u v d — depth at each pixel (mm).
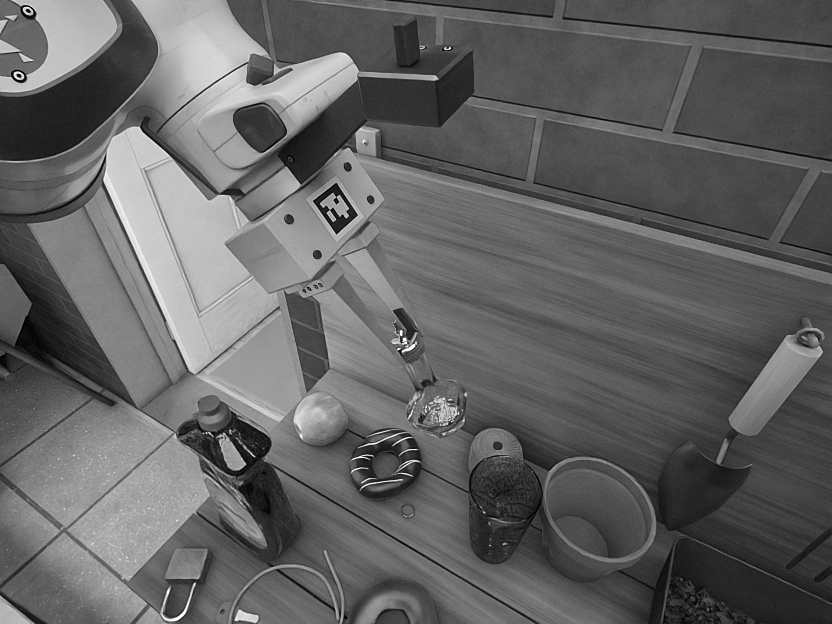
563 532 651
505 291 570
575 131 455
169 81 258
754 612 569
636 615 582
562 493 639
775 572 610
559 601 594
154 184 1551
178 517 1532
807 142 373
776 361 412
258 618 576
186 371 1985
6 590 1370
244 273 2041
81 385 1711
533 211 491
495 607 588
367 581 610
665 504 583
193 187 1682
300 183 302
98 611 1331
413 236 593
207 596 596
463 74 227
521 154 494
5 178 234
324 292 337
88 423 1800
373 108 229
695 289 453
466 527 662
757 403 439
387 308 698
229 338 2075
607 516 635
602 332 534
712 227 442
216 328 1988
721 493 529
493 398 694
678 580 585
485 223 529
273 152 282
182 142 276
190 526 661
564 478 623
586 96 433
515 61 446
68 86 212
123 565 1422
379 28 494
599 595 599
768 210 412
